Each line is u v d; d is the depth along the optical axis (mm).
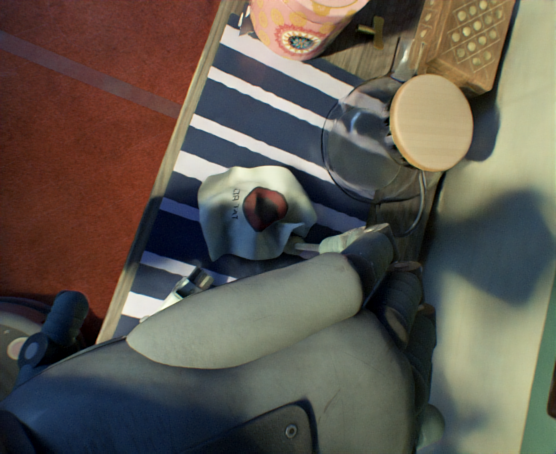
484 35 447
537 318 334
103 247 1071
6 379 808
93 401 71
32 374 159
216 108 403
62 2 1057
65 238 1042
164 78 1137
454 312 422
